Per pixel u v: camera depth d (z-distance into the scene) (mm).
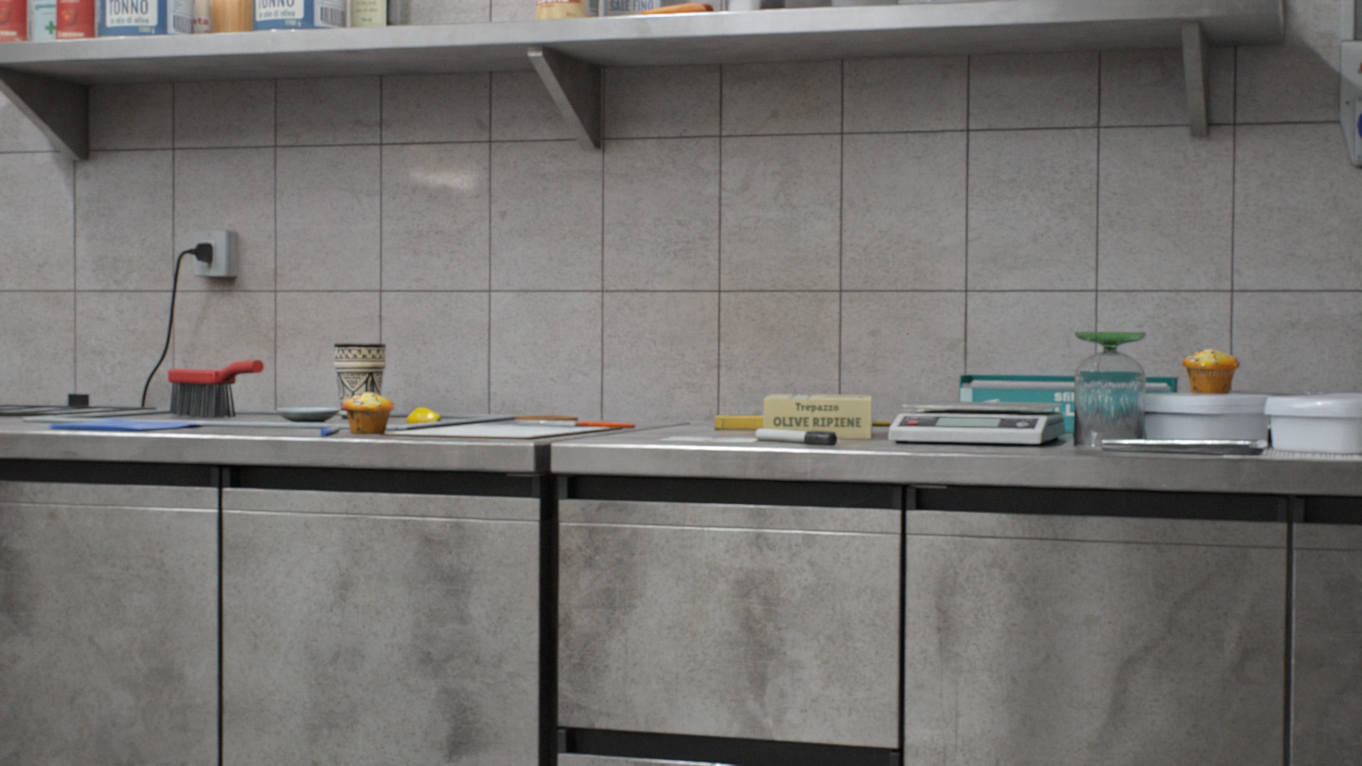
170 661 2878
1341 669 2411
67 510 2921
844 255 3285
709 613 2641
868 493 2607
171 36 3298
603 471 2652
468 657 2743
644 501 2697
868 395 2991
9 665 2956
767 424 2814
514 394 3460
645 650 2668
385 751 2782
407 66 3400
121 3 3352
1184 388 3133
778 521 2610
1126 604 2483
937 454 2523
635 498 2700
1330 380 3070
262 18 3284
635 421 3344
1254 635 2440
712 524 2636
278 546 2823
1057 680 2510
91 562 2912
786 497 2639
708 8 3131
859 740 2586
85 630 2917
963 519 2540
